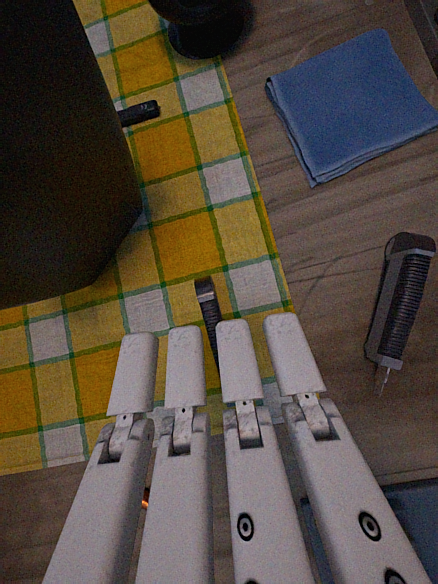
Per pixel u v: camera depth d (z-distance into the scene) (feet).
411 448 0.590
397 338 0.540
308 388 0.184
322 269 0.665
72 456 0.698
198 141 0.751
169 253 0.724
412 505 0.555
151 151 0.770
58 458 0.703
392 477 0.589
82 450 0.696
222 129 0.746
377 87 0.680
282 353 0.207
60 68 0.282
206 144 0.747
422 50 0.693
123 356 0.227
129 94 0.805
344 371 0.630
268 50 0.760
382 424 0.604
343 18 0.737
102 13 0.859
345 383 0.626
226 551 0.622
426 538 0.545
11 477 0.724
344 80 0.695
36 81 0.268
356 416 0.614
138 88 0.803
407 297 0.531
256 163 0.725
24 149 0.299
